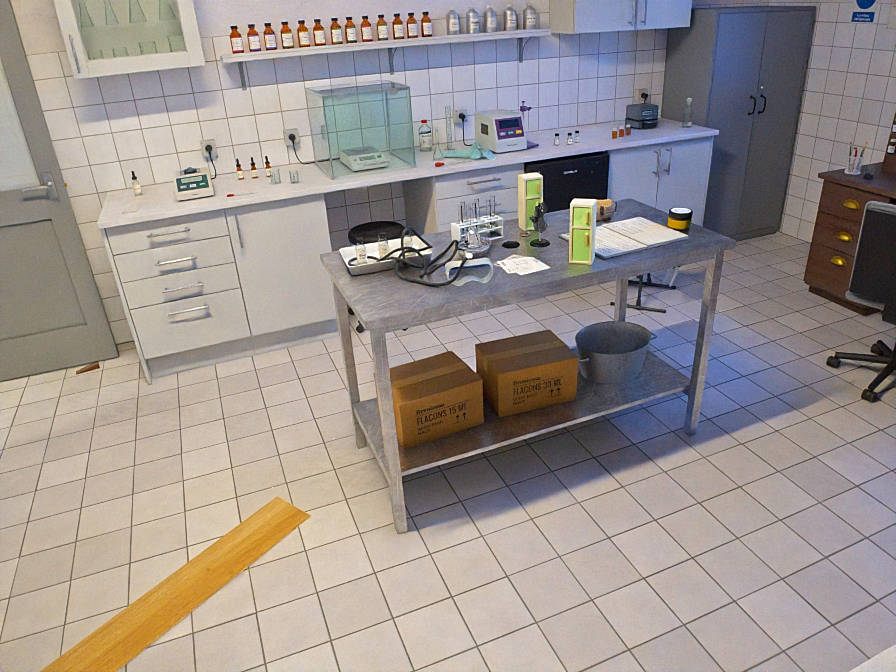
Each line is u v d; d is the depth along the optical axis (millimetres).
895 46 3744
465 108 3958
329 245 3397
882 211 2552
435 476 2584
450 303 1959
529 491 2476
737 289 4006
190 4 2951
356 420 2700
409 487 2534
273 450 2789
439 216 3569
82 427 3016
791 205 4734
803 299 3829
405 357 3458
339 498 2496
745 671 1762
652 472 2533
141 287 3116
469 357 3423
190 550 2286
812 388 2987
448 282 2041
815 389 2978
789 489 2397
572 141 3883
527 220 2496
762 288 3997
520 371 2441
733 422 2790
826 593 1971
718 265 2362
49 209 3176
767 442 2655
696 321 3653
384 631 1951
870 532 2179
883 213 2550
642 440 2717
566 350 2548
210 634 1965
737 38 3998
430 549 2240
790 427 2734
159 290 3155
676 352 3353
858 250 2692
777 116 4387
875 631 1837
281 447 2806
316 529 2353
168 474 2675
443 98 3911
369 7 3533
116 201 3212
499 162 3526
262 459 2739
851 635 1833
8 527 2425
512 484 2520
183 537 2344
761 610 1935
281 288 3394
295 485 2578
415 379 2413
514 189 3676
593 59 4177
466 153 3702
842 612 1905
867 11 3847
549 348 2569
